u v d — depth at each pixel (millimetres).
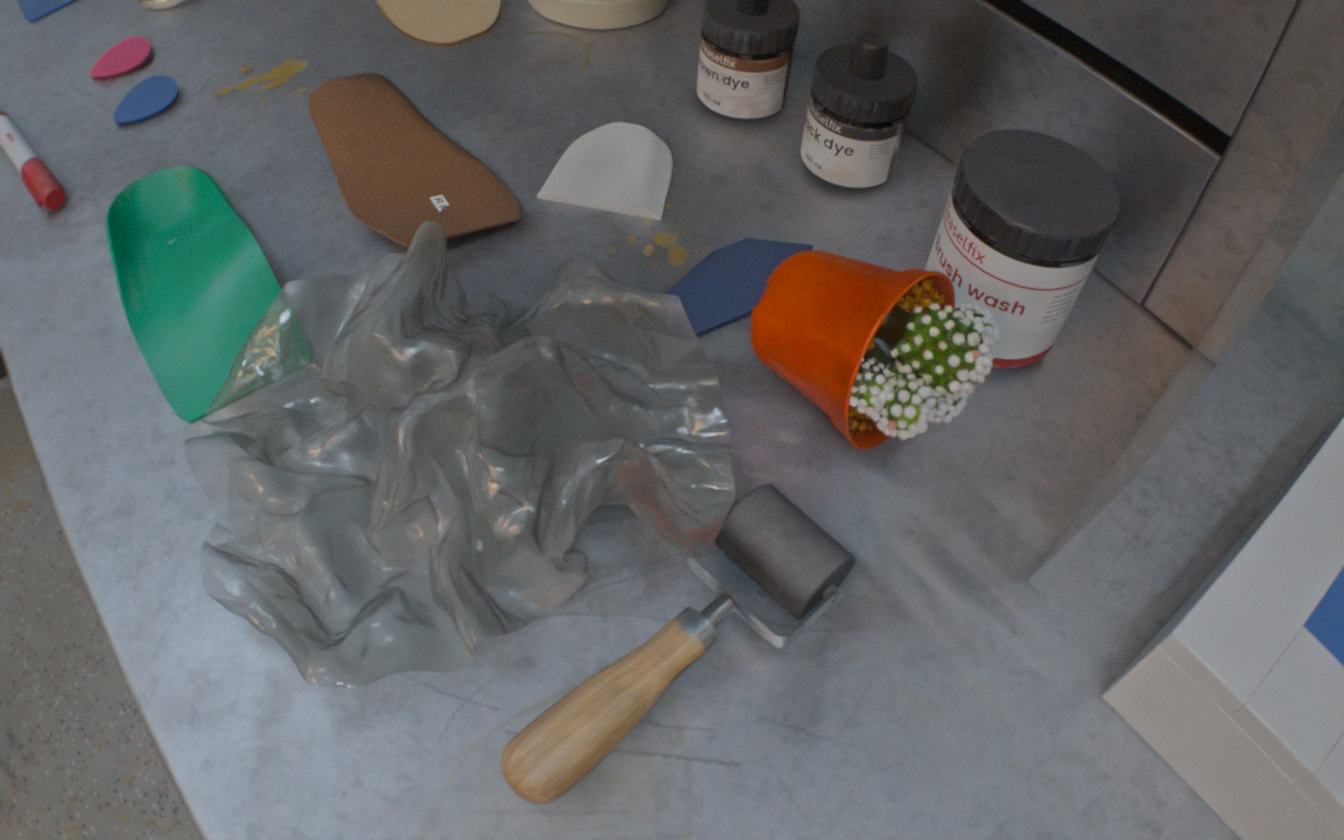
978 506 446
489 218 526
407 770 361
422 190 551
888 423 405
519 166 575
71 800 1168
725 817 358
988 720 384
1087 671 398
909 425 405
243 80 624
